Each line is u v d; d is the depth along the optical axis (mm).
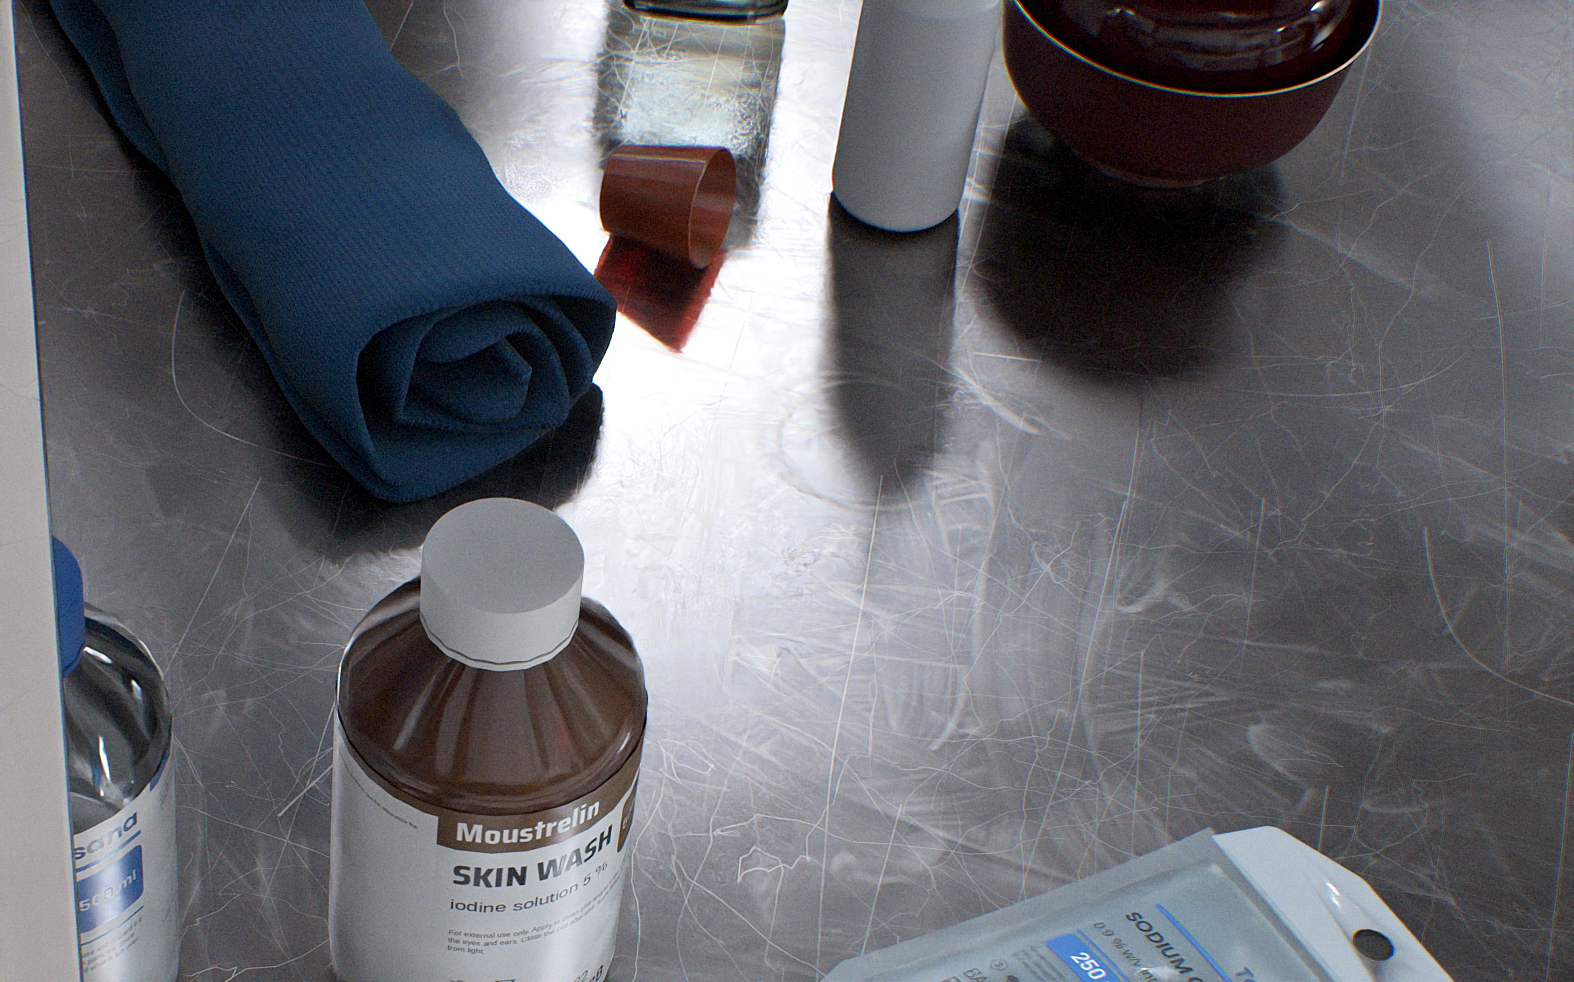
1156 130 1042
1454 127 1123
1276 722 942
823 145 1097
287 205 997
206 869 885
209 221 1017
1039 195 1087
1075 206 1084
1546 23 1164
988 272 1061
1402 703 949
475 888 789
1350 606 973
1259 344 1046
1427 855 913
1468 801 927
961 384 1026
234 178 1010
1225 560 983
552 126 1096
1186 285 1062
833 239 1067
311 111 1025
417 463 983
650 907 886
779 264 1057
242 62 1042
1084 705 942
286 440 993
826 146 1097
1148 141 1047
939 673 947
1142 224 1080
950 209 1067
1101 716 940
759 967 875
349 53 1048
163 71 1046
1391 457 1016
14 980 464
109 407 998
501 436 995
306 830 896
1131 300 1056
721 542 976
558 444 998
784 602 961
